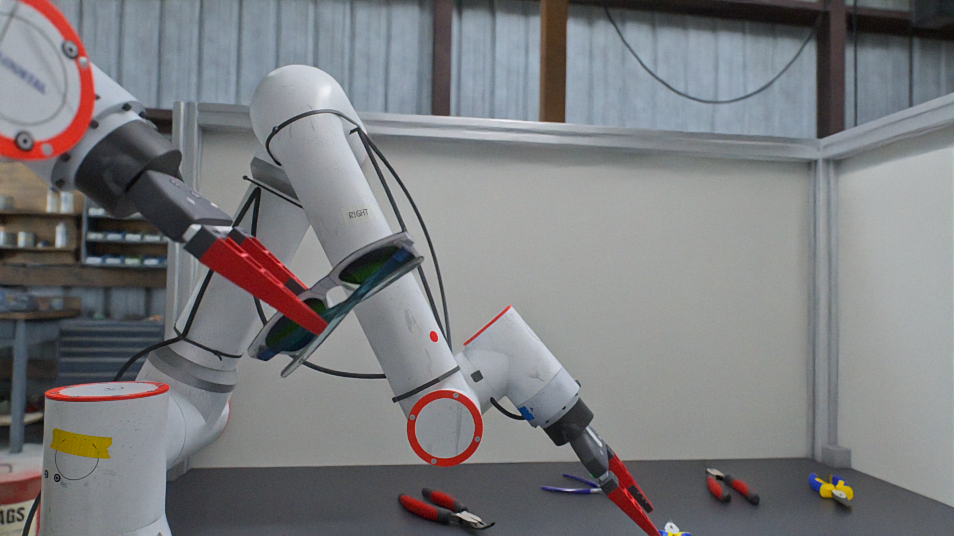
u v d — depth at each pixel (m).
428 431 0.642
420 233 1.182
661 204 1.251
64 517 0.617
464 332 1.188
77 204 4.708
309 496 0.974
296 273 1.148
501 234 1.204
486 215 1.201
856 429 1.198
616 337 1.230
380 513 0.907
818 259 1.258
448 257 1.188
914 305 1.072
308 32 5.227
